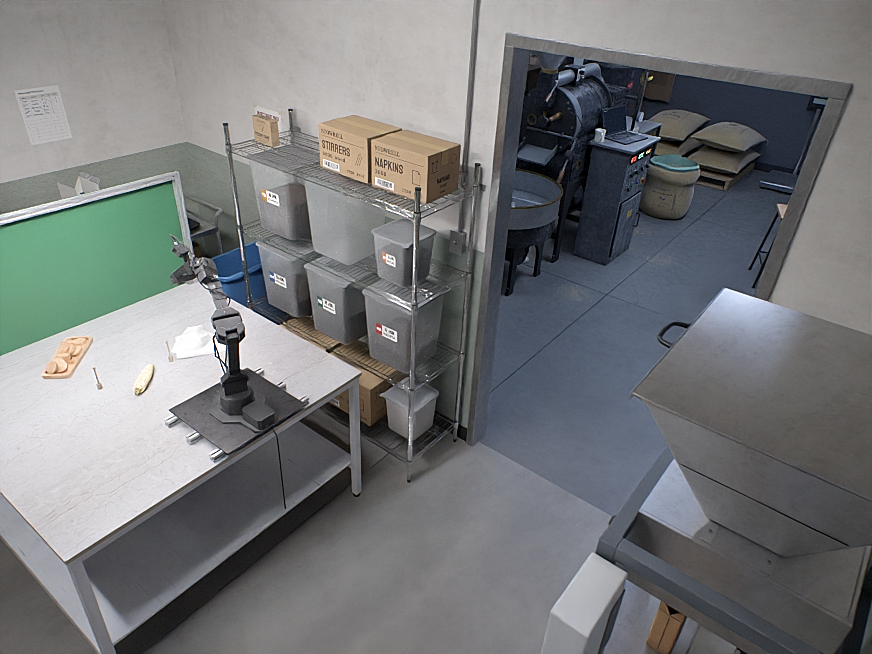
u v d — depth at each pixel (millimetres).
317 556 2984
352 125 2857
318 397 2723
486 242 2970
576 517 3243
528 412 3911
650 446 3706
